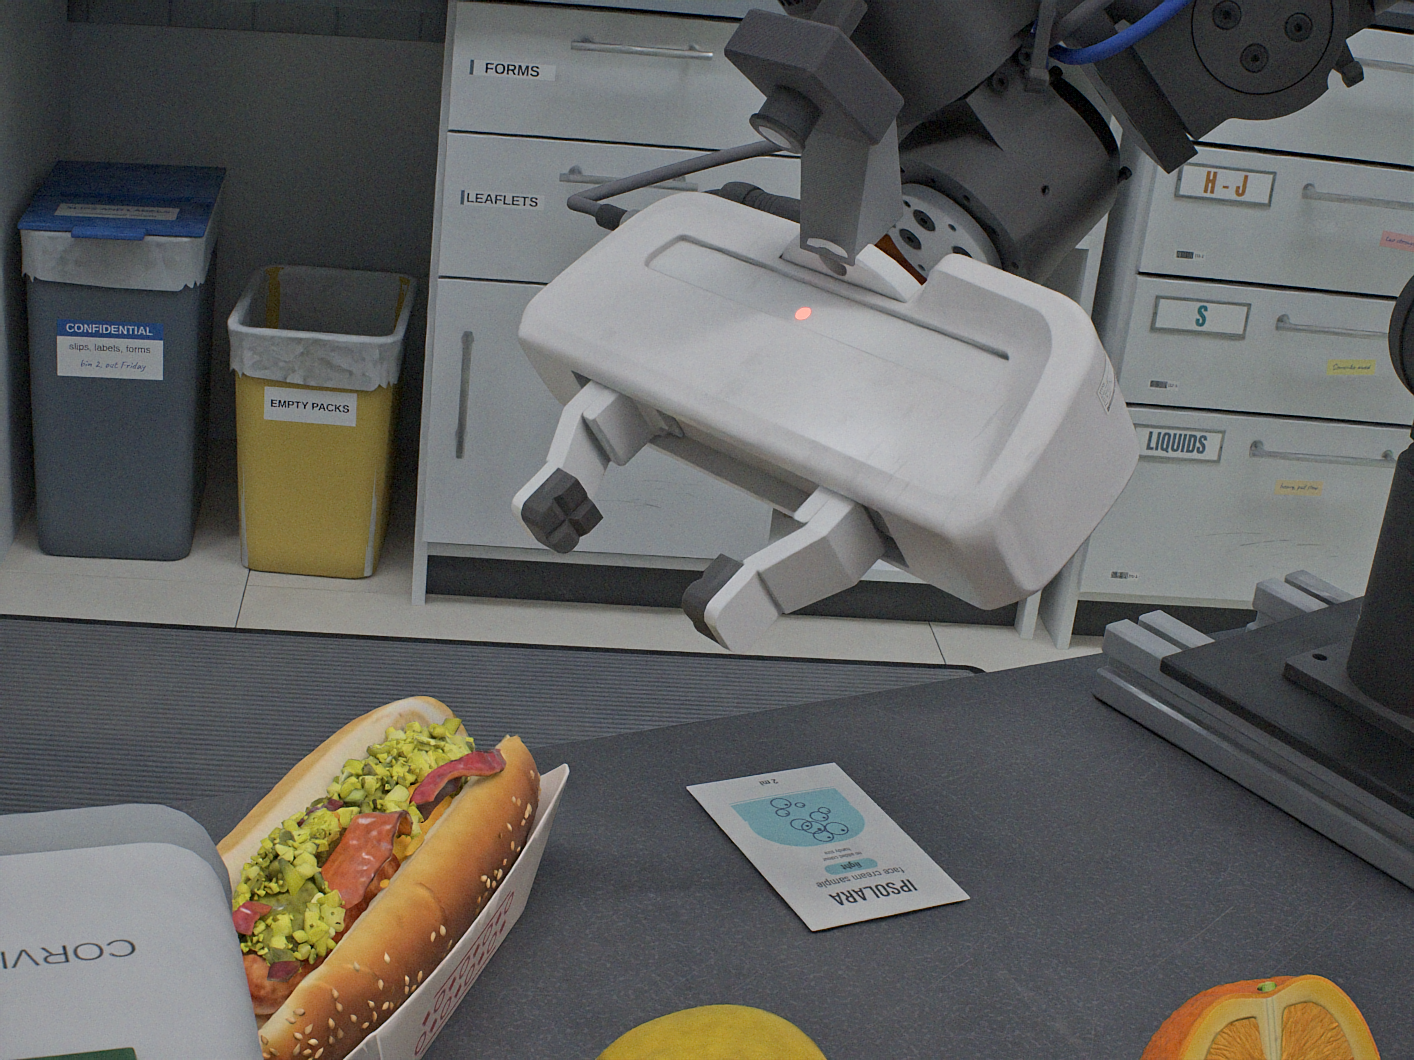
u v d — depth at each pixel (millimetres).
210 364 3245
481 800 573
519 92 2724
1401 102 2791
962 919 633
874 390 563
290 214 3387
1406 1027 599
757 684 2909
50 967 280
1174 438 2967
